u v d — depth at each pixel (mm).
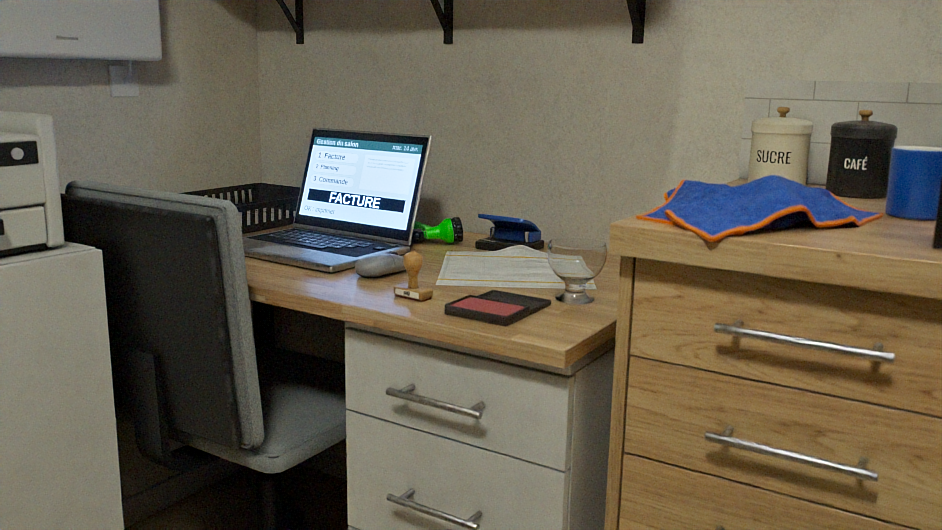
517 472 1238
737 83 1569
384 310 1280
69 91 1777
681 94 1629
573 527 1247
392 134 1737
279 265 1560
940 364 942
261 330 2259
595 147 1744
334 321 2228
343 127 2094
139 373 1449
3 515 1308
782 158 1411
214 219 1299
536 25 1766
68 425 1383
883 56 1433
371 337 1345
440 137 1945
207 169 2116
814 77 1497
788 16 1502
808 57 1496
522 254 1672
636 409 1153
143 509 2072
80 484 1417
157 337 1417
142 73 1921
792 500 1059
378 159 1747
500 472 1255
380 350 1339
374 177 1746
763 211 1035
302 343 2307
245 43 2166
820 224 1064
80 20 1688
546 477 1213
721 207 1083
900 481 987
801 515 1057
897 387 970
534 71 1787
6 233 1297
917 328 948
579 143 1761
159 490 2106
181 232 1310
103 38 1736
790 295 1016
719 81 1586
